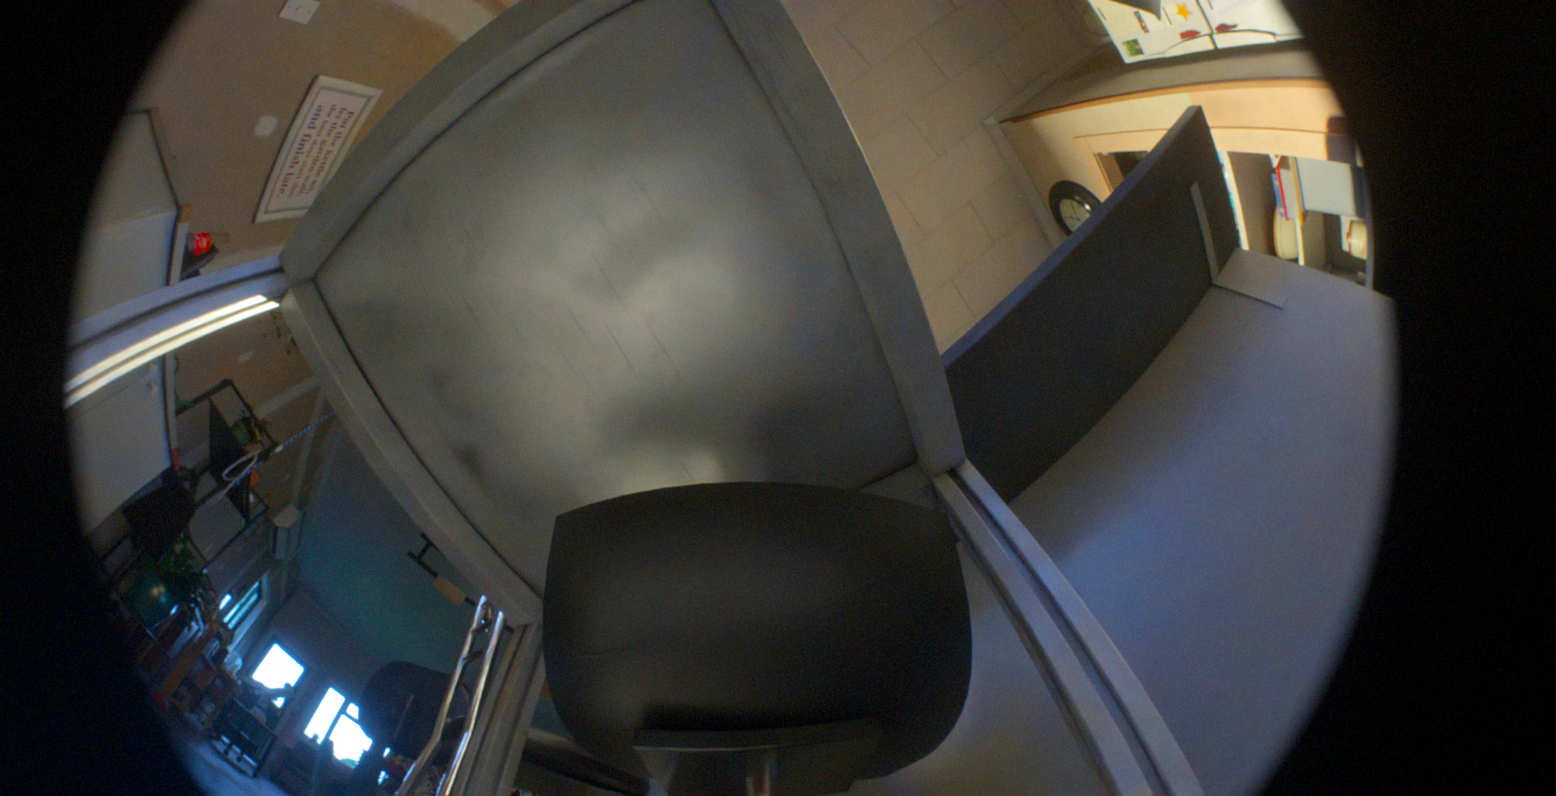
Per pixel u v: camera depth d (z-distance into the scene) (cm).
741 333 33.8
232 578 170.3
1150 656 25.5
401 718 59.5
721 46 25.2
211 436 100.3
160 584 44.1
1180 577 28.2
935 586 23.1
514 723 31.4
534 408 35.9
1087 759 11.7
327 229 25.1
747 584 24.0
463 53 21.0
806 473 38.9
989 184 190.8
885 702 23.2
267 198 78.8
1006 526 26.6
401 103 21.9
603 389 35.4
